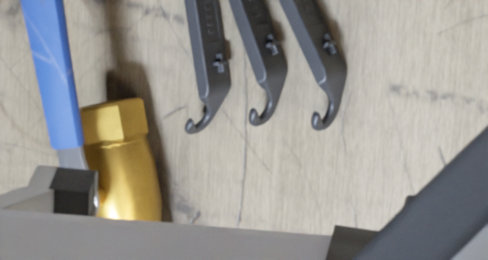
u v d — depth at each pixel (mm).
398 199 436
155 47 495
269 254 218
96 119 483
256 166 473
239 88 472
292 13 431
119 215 484
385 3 425
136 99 492
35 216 226
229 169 482
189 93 488
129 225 225
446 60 415
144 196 487
